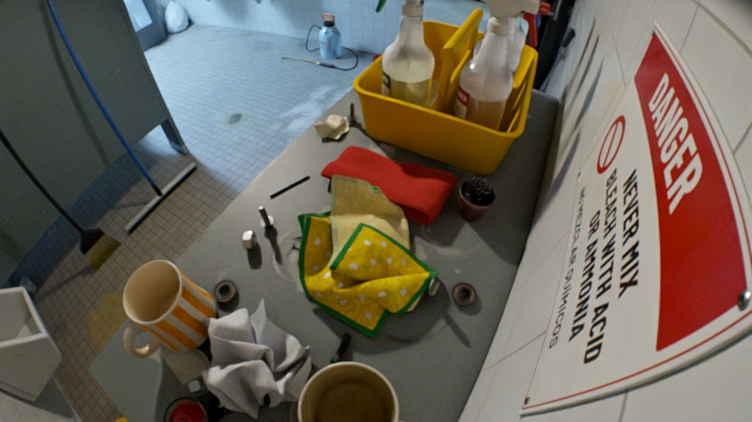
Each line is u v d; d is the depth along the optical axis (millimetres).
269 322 365
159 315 392
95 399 1029
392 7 2272
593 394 110
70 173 1263
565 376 146
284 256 462
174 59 2868
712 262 69
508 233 478
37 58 880
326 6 2541
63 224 1615
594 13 485
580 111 407
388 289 389
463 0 3747
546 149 596
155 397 333
